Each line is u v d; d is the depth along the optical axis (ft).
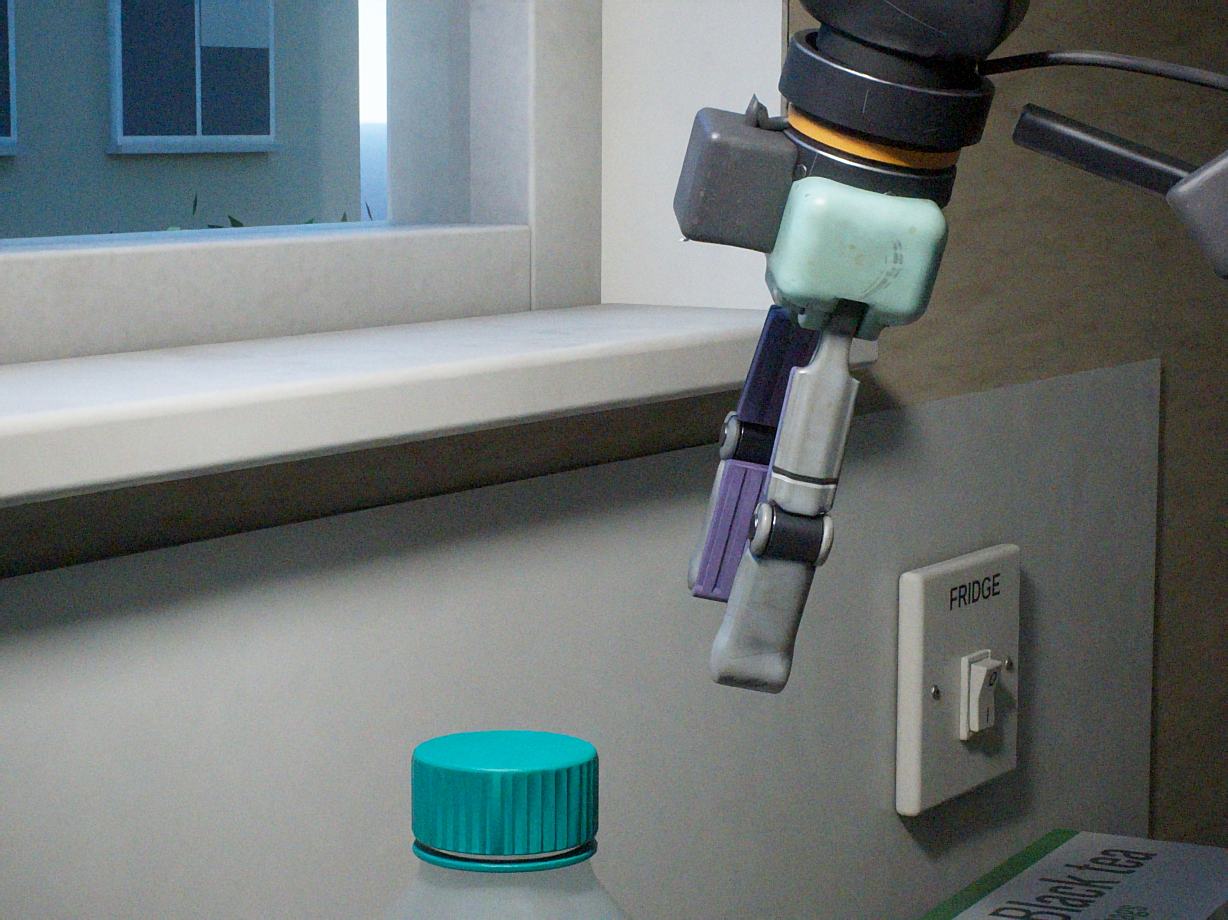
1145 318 3.963
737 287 3.095
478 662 2.615
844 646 3.233
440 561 2.554
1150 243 3.960
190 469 2.149
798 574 2.161
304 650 2.396
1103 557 3.862
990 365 3.542
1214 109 4.131
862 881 3.311
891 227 2.084
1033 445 3.641
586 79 3.126
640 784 2.874
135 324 2.535
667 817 2.924
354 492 2.459
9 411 2.024
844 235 2.082
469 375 2.447
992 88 2.121
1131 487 3.930
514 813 1.946
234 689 2.322
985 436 3.516
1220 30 4.129
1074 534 3.772
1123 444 3.895
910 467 3.345
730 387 2.836
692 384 2.765
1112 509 3.878
